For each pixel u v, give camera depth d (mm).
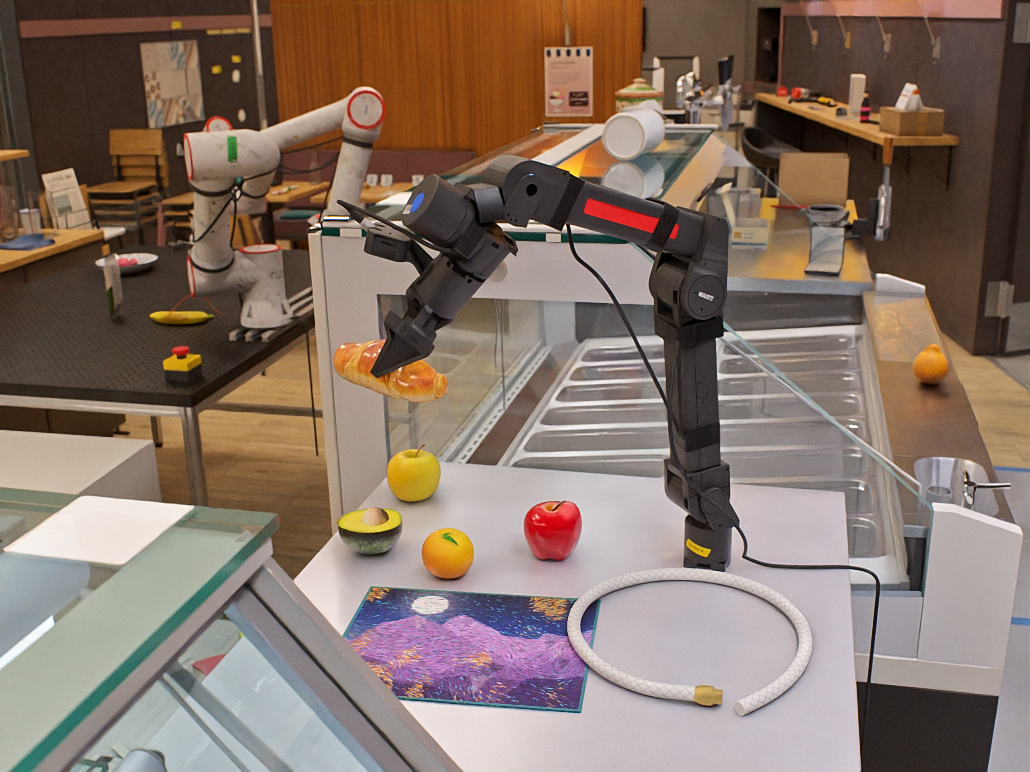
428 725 1125
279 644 690
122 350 3052
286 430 4883
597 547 1493
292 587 701
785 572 1414
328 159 7512
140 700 1585
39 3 7035
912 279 6578
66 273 4018
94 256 4456
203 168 2742
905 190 6659
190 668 1663
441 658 1239
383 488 1695
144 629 594
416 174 7384
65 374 2855
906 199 6649
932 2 6073
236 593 688
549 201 1183
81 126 7548
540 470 1748
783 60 9665
